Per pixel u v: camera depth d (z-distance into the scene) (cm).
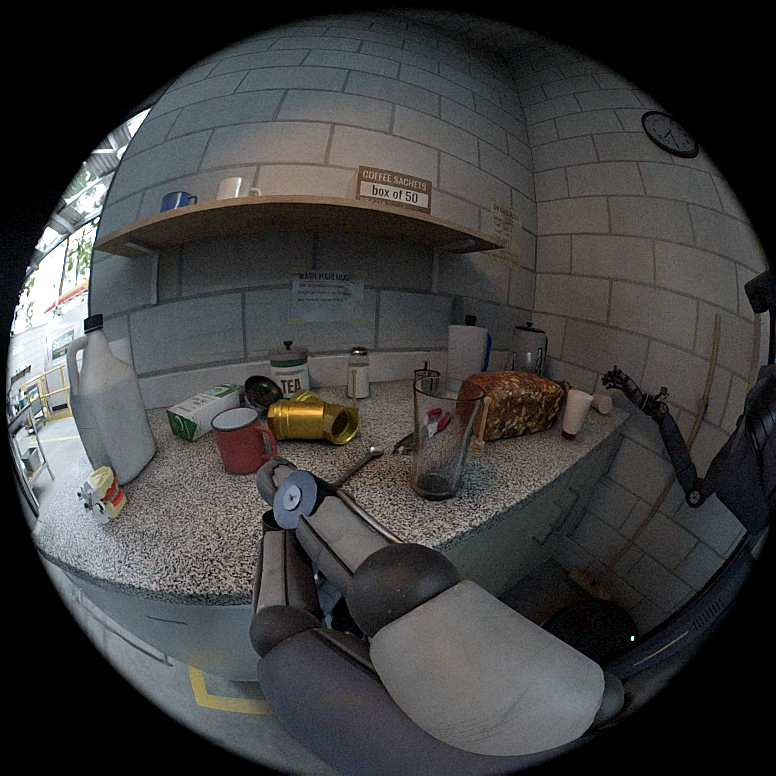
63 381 110.5
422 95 42.1
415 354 82.1
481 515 28.6
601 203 54.2
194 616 14.2
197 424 38.1
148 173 18.9
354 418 44.9
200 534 19.8
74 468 15.2
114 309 32.4
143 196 22.9
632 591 49.4
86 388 13.9
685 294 36.3
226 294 51.4
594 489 81.2
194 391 53.5
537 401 46.5
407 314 77.9
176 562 14.8
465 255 79.0
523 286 96.9
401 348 81.5
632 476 64.5
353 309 69.3
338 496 5.9
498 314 95.5
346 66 24.2
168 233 28.9
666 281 42.4
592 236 65.2
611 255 60.7
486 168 67.0
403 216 45.3
